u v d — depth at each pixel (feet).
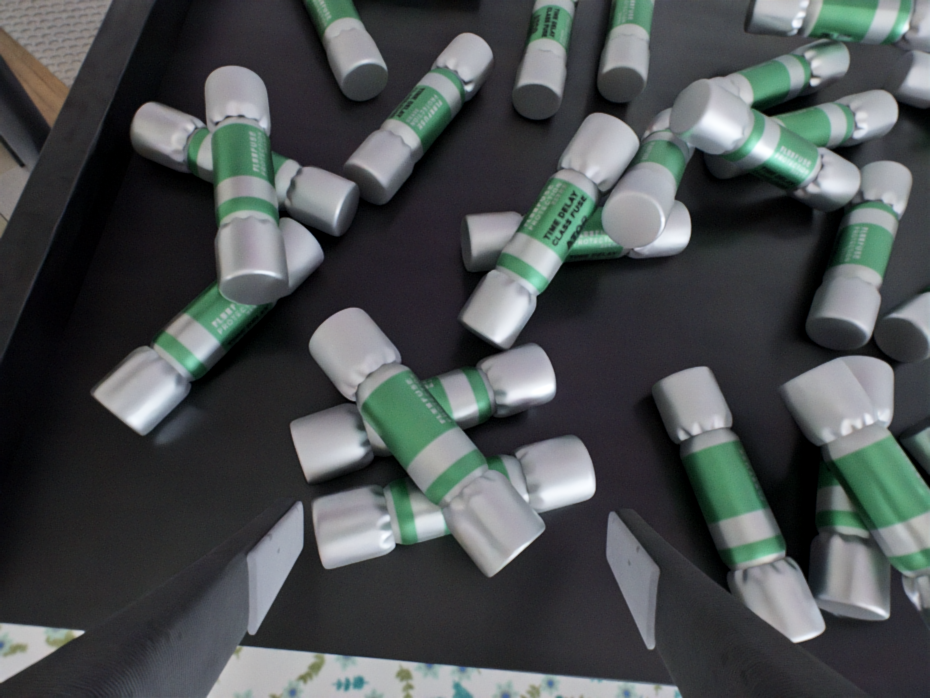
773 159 0.471
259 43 0.552
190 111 0.514
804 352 0.477
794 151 0.472
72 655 0.172
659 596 0.252
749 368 0.466
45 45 1.721
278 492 0.397
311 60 0.550
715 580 0.401
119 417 0.369
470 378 0.398
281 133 0.514
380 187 0.464
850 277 0.467
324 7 0.524
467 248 0.455
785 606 0.358
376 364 0.357
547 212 0.412
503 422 0.430
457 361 0.446
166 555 0.375
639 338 0.468
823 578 0.380
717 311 0.484
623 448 0.431
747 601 0.370
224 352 0.412
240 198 0.387
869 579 0.368
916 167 0.568
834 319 0.450
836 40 0.565
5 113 0.787
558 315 0.469
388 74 0.552
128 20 0.483
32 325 0.391
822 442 0.387
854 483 0.370
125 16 0.485
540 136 0.540
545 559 0.396
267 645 0.361
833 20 0.539
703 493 0.397
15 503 0.379
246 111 0.420
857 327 0.445
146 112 0.455
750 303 0.490
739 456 0.394
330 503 0.358
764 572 0.367
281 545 0.294
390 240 0.482
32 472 0.387
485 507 0.321
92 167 0.437
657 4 0.626
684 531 0.412
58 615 0.357
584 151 0.412
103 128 0.445
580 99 0.562
